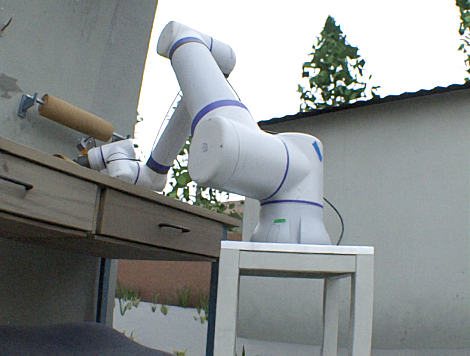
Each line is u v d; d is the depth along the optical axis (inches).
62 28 67.79
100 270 68.66
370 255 30.60
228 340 29.14
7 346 41.18
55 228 34.60
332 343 39.77
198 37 48.94
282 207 35.78
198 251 49.93
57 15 66.80
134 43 83.75
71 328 52.71
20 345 42.99
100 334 54.20
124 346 52.73
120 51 80.12
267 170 33.89
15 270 56.33
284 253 30.98
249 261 30.87
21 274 57.13
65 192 35.00
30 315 57.17
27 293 57.46
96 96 74.06
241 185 33.70
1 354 38.89
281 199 36.04
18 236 45.22
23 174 31.47
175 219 47.12
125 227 40.63
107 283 68.17
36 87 62.80
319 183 37.32
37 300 58.80
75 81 70.02
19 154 30.84
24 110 59.80
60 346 47.57
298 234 34.82
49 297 60.82
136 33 84.46
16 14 59.18
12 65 58.76
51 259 62.34
